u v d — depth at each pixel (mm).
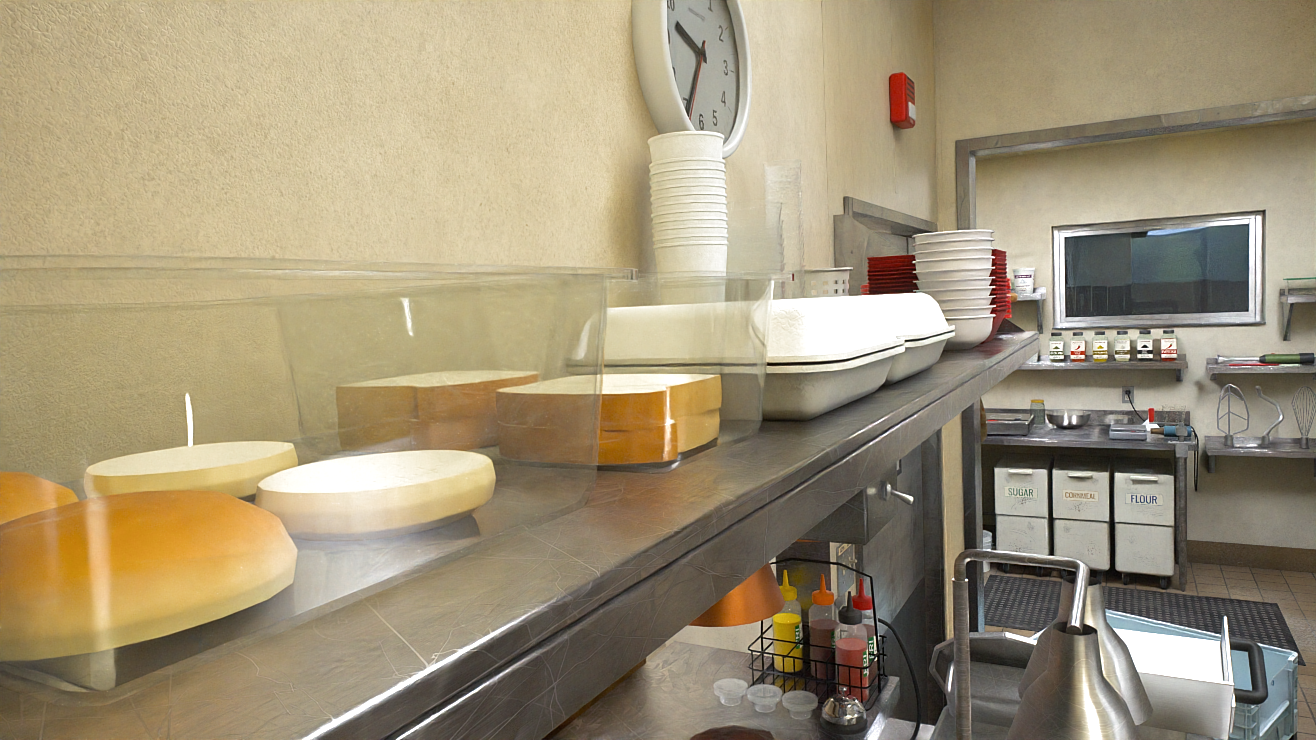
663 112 1146
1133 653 1572
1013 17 2748
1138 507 5201
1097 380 5850
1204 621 4662
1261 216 5435
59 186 516
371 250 728
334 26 696
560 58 973
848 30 1983
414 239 772
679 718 1650
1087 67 2661
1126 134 2662
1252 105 2463
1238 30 2473
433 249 793
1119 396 5795
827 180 1835
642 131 1137
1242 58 2474
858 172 2049
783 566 1883
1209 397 5550
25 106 500
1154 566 5187
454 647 227
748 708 1676
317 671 216
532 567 295
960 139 2855
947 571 2995
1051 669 980
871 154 2155
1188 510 5661
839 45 1920
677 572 332
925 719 2904
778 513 428
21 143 498
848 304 668
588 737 1593
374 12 733
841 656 1665
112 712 198
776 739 1553
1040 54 2720
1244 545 5522
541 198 940
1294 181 5244
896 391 770
